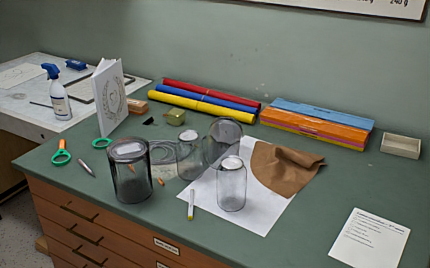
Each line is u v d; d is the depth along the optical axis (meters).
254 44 1.642
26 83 1.971
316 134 1.435
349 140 1.379
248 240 1.015
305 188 1.198
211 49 1.762
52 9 2.170
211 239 1.018
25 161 1.320
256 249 0.990
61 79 2.017
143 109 1.602
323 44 1.496
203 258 1.041
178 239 1.038
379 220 1.079
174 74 1.940
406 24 1.327
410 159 1.334
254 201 1.144
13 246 2.224
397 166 1.299
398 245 1.003
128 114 1.603
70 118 1.649
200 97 1.665
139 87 1.933
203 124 1.536
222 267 1.016
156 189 1.192
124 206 1.127
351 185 1.212
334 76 1.532
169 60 1.915
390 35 1.366
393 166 1.299
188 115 1.600
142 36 1.932
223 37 1.702
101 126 1.420
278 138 1.447
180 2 1.732
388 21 1.349
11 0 2.310
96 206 1.199
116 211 1.131
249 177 1.243
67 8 2.107
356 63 1.467
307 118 1.494
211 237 1.024
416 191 1.190
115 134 1.470
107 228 1.233
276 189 1.186
